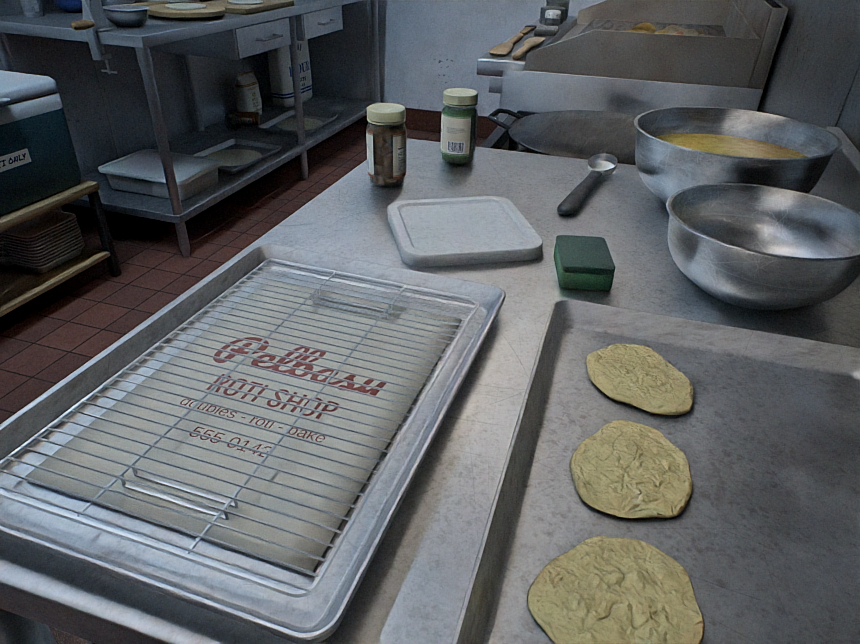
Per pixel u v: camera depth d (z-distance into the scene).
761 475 0.520
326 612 0.408
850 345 0.689
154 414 0.560
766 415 0.585
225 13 2.882
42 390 1.999
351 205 0.996
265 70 4.364
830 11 1.311
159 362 0.631
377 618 0.406
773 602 0.423
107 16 2.412
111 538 0.453
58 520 0.466
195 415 0.560
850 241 0.764
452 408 0.583
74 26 2.190
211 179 2.963
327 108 4.285
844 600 0.427
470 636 0.380
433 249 0.838
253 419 0.557
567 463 0.526
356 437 0.540
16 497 0.459
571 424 0.567
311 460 0.516
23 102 2.125
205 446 0.527
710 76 1.801
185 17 2.616
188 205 2.785
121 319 2.357
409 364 0.631
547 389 0.607
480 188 1.075
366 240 0.888
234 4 2.976
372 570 0.436
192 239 2.956
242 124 3.870
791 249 0.827
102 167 2.860
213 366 0.597
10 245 2.337
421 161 1.189
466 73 4.299
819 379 0.634
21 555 0.442
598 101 1.927
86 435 0.535
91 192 2.419
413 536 0.460
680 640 0.393
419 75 4.408
